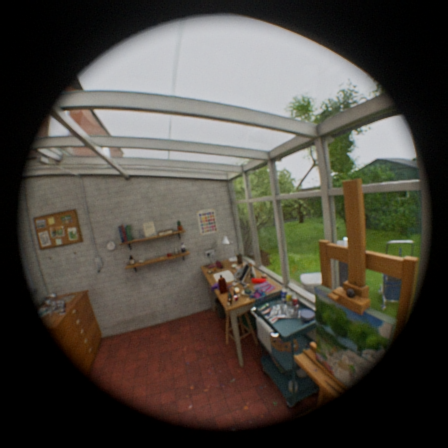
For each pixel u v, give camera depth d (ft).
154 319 9.207
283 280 6.471
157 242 9.034
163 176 8.917
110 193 8.217
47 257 7.442
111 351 7.378
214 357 6.629
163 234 8.596
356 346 2.186
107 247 8.274
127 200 8.478
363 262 2.171
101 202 8.117
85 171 7.649
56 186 7.417
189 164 7.139
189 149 5.065
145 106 2.760
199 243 9.699
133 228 8.644
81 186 7.730
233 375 5.698
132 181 8.490
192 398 4.972
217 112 3.132
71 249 7.802
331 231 4.129
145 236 8.480
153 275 9.071
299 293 5.699
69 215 7.664
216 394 5.048
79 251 7.924
